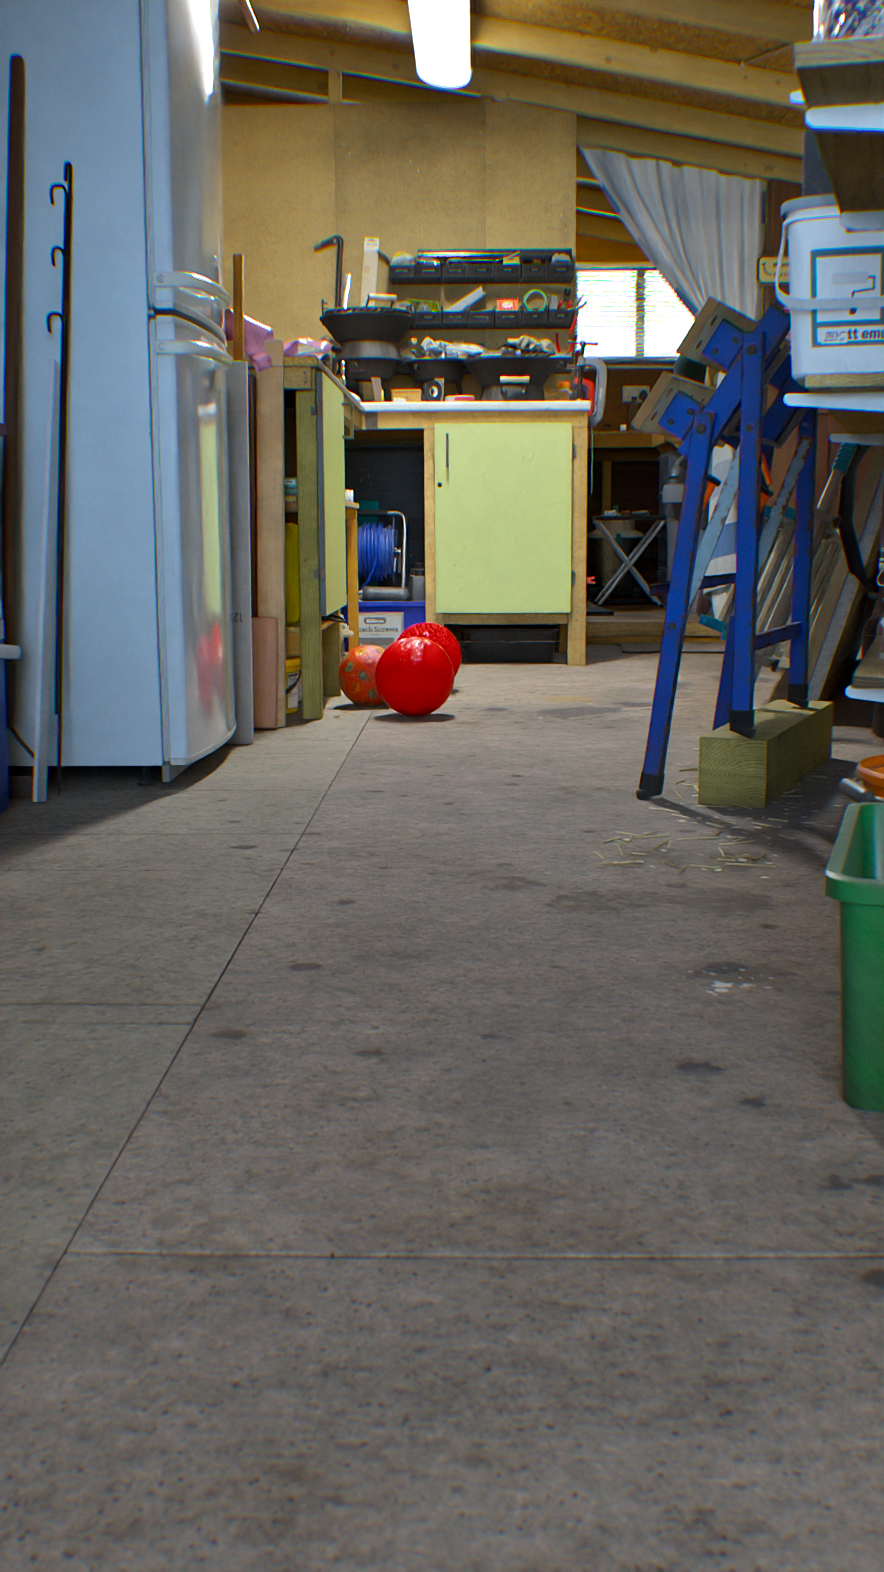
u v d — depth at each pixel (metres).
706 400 2.813
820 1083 1.325
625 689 4.632
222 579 3.130
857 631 4.776
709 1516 0.736
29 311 2.731
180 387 2.779
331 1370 0.872
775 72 5.058
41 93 2.662
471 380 5.869
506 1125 1.238
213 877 2.140
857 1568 0.694
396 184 5.745
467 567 5.385
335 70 5.685
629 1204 1.089
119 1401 0.839
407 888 2.066
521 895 2.023
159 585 2.819
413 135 5.710
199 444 2.903
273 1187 1.122
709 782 2.675
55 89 2.660
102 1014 1.530
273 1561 0.705
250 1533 0.725
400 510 5.900
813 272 1.972
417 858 2.255
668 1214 1.072
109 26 2.638
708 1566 0.698
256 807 2.686
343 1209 1.084
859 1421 0.814
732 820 2.535
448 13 4.597
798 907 1.945
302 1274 0.988
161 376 2.747
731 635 3.131
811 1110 1.263
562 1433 0.808
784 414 2.971
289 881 2.111
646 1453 0.789
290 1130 1.230
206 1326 0.922
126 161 2.680
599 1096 1.300
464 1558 0.707
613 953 1.742
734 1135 1.213
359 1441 0.802
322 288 5.821
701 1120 1.245
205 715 2.982
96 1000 1.576
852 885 1.208
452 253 5.724
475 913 1.929
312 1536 0.723
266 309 5.840
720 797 2.670
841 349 1.976
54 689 2.854
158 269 2.713
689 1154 1.176
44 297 2.726
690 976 1.650
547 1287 0.969
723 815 2.580
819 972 1.660
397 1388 0.853
